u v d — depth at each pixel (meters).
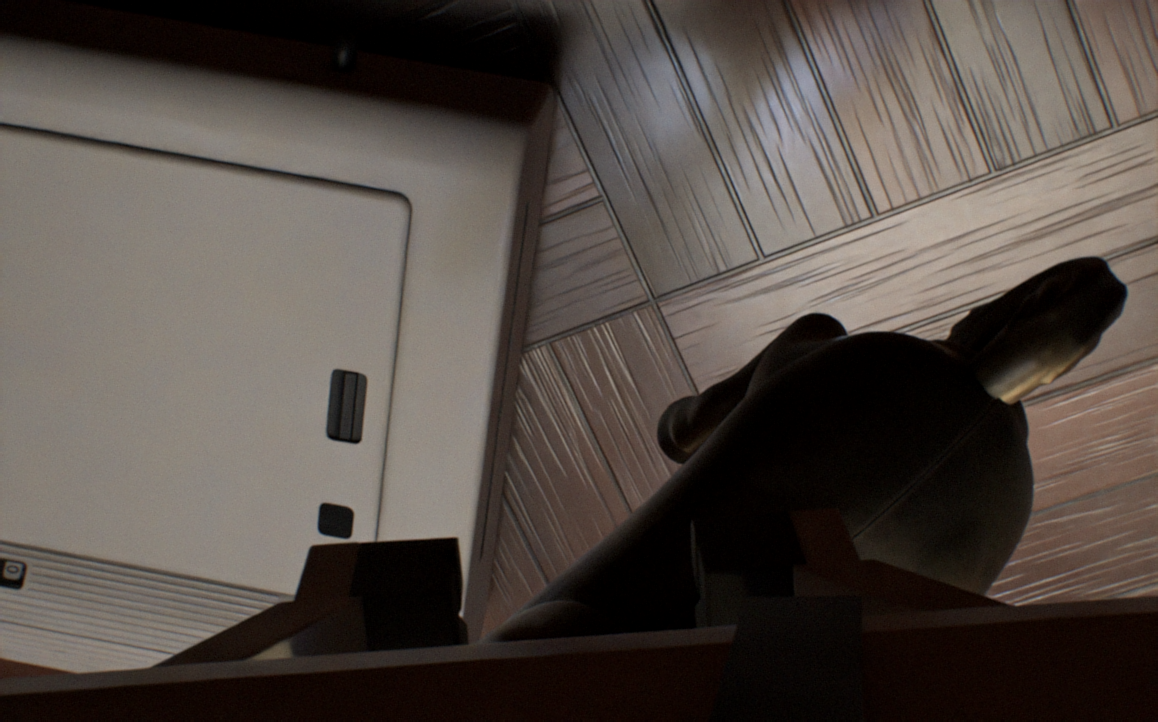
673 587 0.211
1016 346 0.221
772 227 0.388
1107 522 0.404
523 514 0.421
